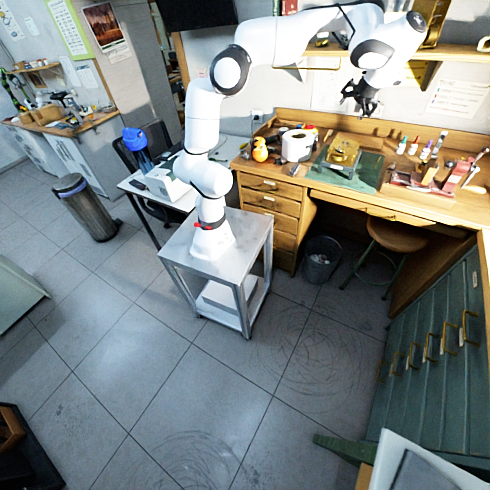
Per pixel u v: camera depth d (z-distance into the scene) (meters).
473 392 0.507
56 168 3.149
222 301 1.370
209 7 1.133
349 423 1.081
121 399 1.274
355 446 0.566
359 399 1.144
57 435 1.171
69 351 1.501
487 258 0.623
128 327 1.582
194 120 0.664
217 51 1.388
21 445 1.117
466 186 0.756
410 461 0.367
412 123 1.114
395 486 0.356
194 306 1.435
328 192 1.094
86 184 1.848
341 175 1.006
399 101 1.081
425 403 0.682
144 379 1.339
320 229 1.993
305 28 0.535
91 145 2.221
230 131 1.787
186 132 0.704
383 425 0.865
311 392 1.199
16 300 1.602
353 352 1.306
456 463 0.464
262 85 1.400
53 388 1.344
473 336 0.587
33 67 2.320
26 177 3.502
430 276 1.031
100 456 1.095
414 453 0.374
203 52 1.439
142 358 1.426
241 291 0.935
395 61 0.560
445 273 0.883
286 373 1.280
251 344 1.416
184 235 1.088
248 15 1.161
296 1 0.952
